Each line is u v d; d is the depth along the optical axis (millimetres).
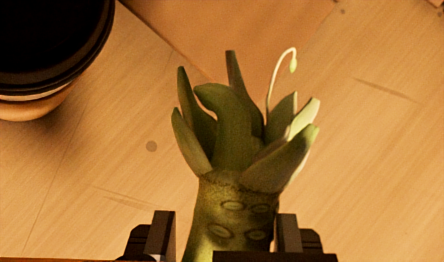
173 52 356
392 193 353
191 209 347
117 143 349
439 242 352
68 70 251
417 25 365
